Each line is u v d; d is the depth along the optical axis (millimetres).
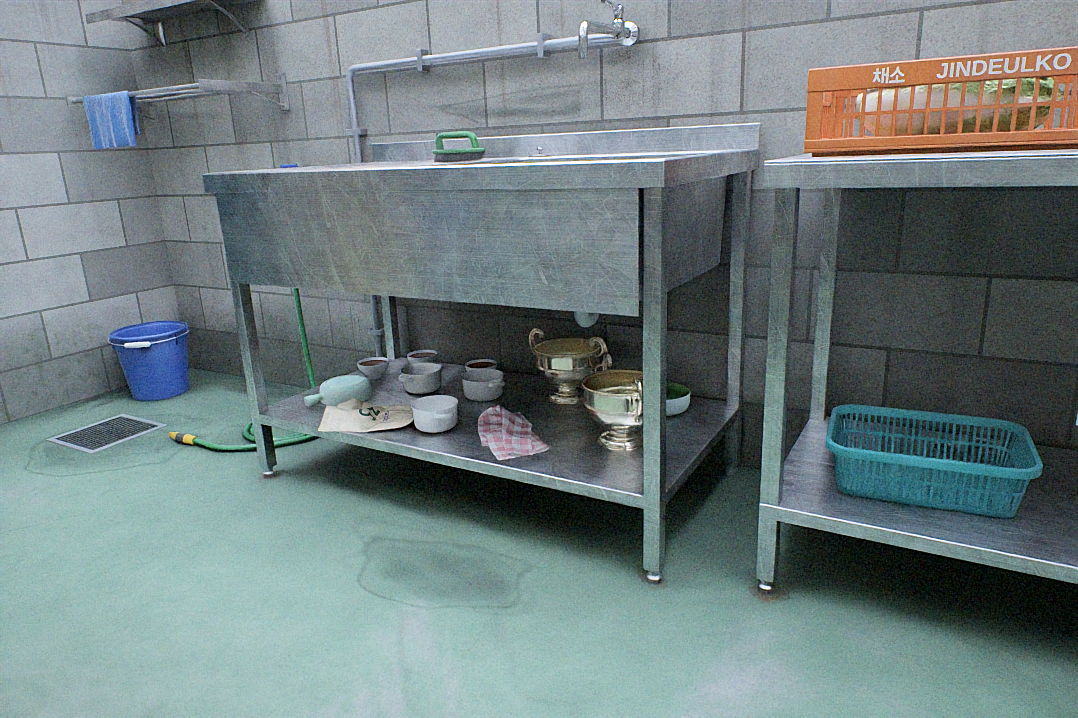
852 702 1259
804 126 1844
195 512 2046
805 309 1962
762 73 1861
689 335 2150
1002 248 1699
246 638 1500
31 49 2768
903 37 1689
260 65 2732
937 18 1647
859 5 1716
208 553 1830
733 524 1852
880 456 1448
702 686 1312
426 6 2306
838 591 1564
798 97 1834
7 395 2823
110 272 3113
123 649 1483
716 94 1932
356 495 2103
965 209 1716
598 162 1395
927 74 1273
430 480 2176
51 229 2895
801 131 1851
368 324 2803
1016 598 1514
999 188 1672
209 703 1325
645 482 1557
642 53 2002
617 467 1712
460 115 2348
